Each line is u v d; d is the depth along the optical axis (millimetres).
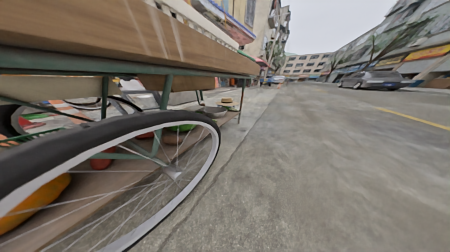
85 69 168
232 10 5001
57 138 106
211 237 338
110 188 305
